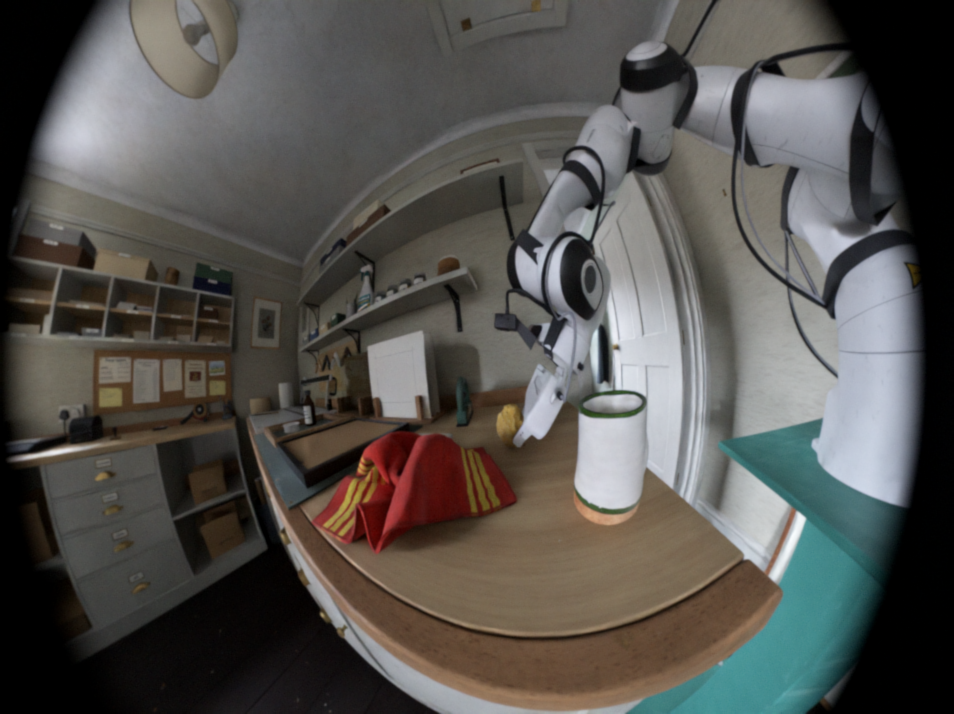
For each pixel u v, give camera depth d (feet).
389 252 2.901
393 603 0.216
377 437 1.203
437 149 2.680
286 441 0.922
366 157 2.496
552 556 0.294
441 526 0.492
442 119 2.162
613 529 0.269
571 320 0.786
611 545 0.233
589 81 0.995
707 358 0.959
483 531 0.451
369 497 0.583
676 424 1.539
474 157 2.405
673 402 1.667
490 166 1.592
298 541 0.284
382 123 1.925
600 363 5.159
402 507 0.415
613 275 3.587
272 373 3.484
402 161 2.897
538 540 0.361
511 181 1.771
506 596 0.230
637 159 0.443
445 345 2.529
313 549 0.283
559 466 0.687
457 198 2.039
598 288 0.610
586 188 0.623
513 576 0.276
